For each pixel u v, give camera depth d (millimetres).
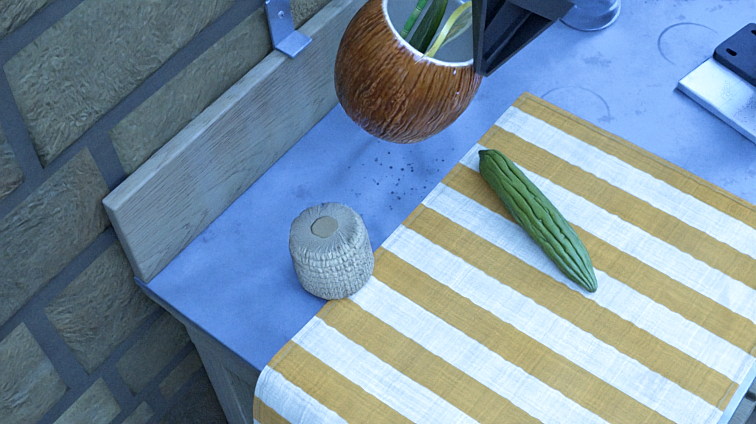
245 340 930
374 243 989
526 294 936
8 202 812
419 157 1054
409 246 981
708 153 1030
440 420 863
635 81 1101
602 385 874
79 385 1008
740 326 897
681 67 1110
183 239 990
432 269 963
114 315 999
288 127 1050
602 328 908
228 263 986
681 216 979
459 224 994
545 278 946
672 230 969
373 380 892
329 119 1097
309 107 1065
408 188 1029
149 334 1066
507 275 952
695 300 918
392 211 1012
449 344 911
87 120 838
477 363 896
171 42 881
